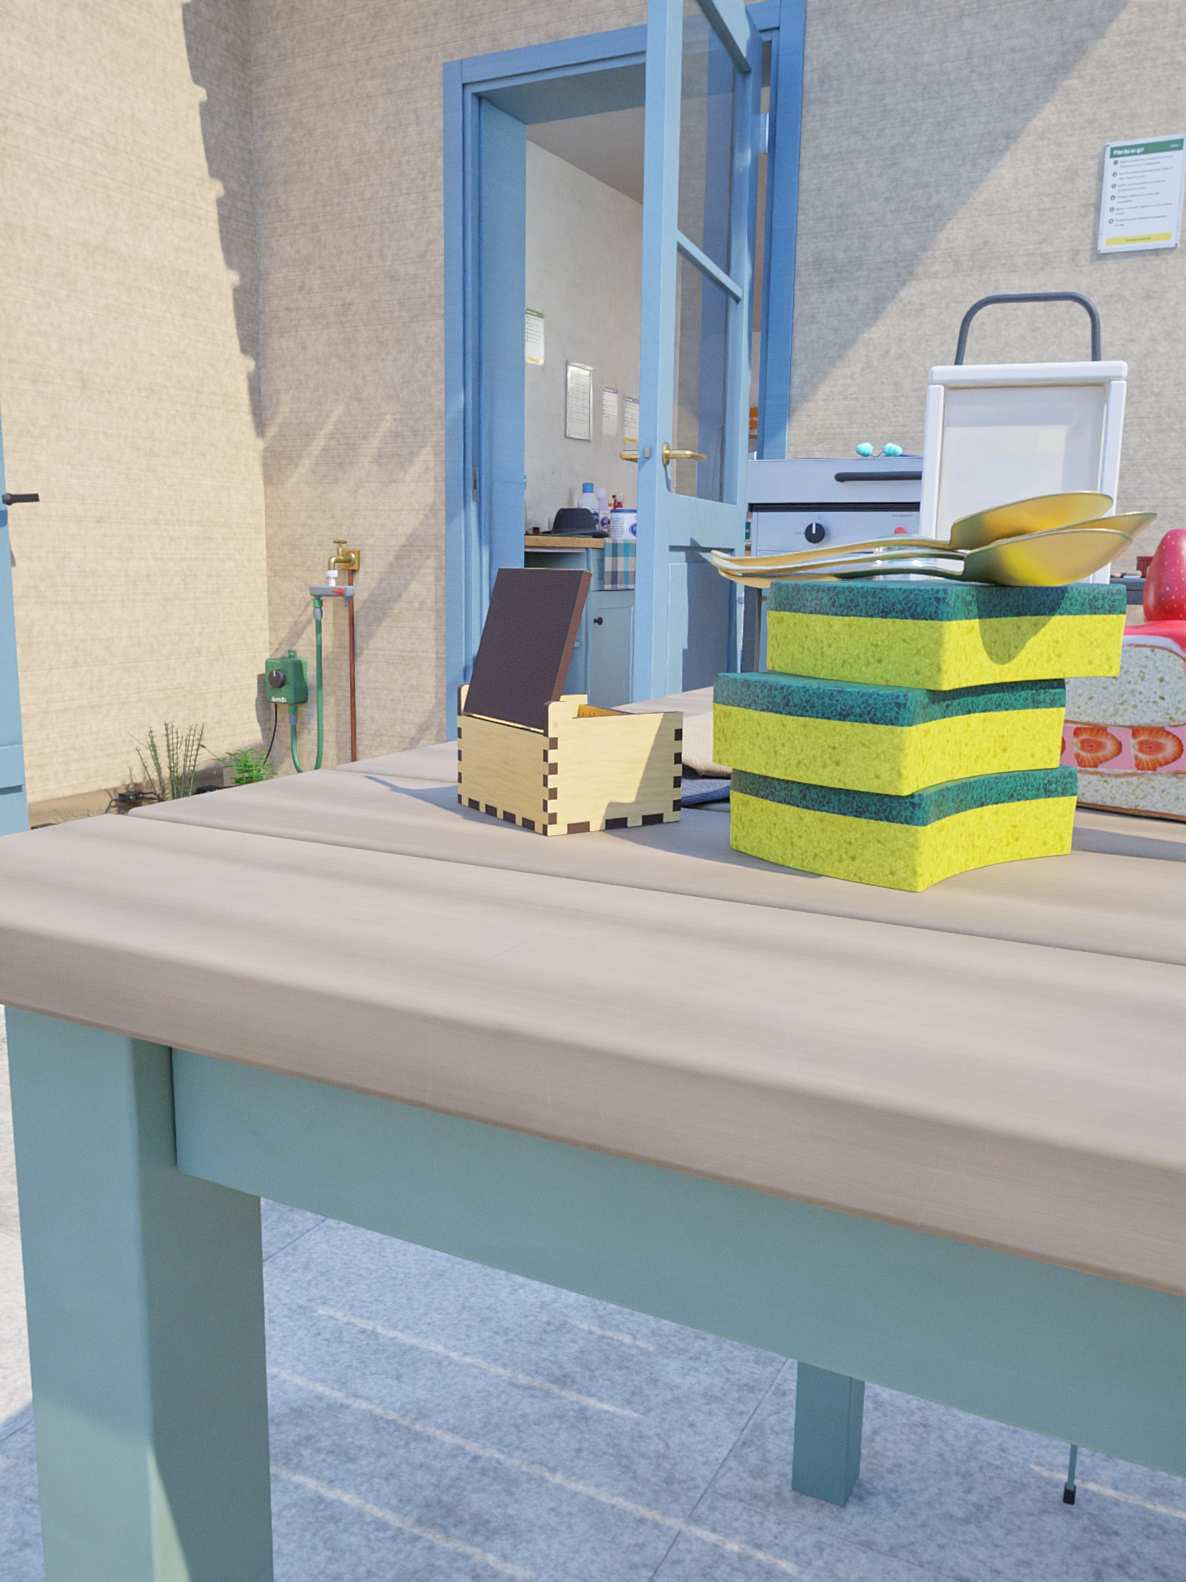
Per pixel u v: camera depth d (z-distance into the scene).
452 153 3.587
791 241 3.198
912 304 3.101
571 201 5.690
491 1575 1.077
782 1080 0.226
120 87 3.453
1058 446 0.838
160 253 3.629
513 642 0.437
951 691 0.359
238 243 3.888
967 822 0.370
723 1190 0.286
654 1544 1.113
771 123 3.187
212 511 3.902
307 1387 1.316
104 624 3.583
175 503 3.768
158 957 0.293
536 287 5.504
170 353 3.696
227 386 3.905
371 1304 1.463
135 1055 0.351
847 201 3.133
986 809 0.376
